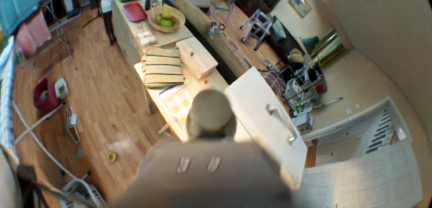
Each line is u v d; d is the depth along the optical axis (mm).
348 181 656
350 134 1837
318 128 1774
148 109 1112
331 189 783
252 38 3103
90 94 950
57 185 438
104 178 768
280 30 3313
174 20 739
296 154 396
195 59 712
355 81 1452
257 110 379
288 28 3404
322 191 865
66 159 604
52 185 394
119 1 659
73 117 749
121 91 1145
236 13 3431
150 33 642
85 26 1112
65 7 806
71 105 793
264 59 2819
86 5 1200
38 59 544
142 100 1229
